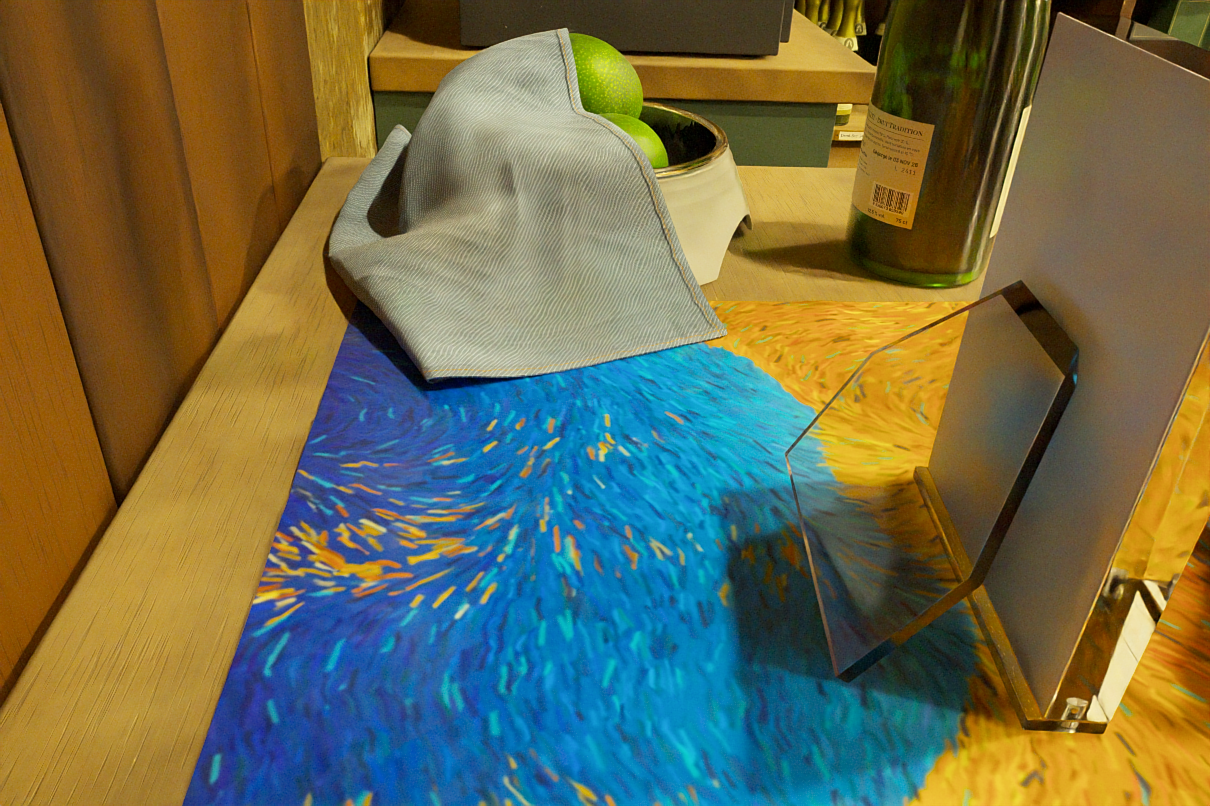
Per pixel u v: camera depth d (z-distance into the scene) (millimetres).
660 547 346
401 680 289
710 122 607
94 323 344
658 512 363
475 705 282
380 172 630
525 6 1042
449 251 493
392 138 672
